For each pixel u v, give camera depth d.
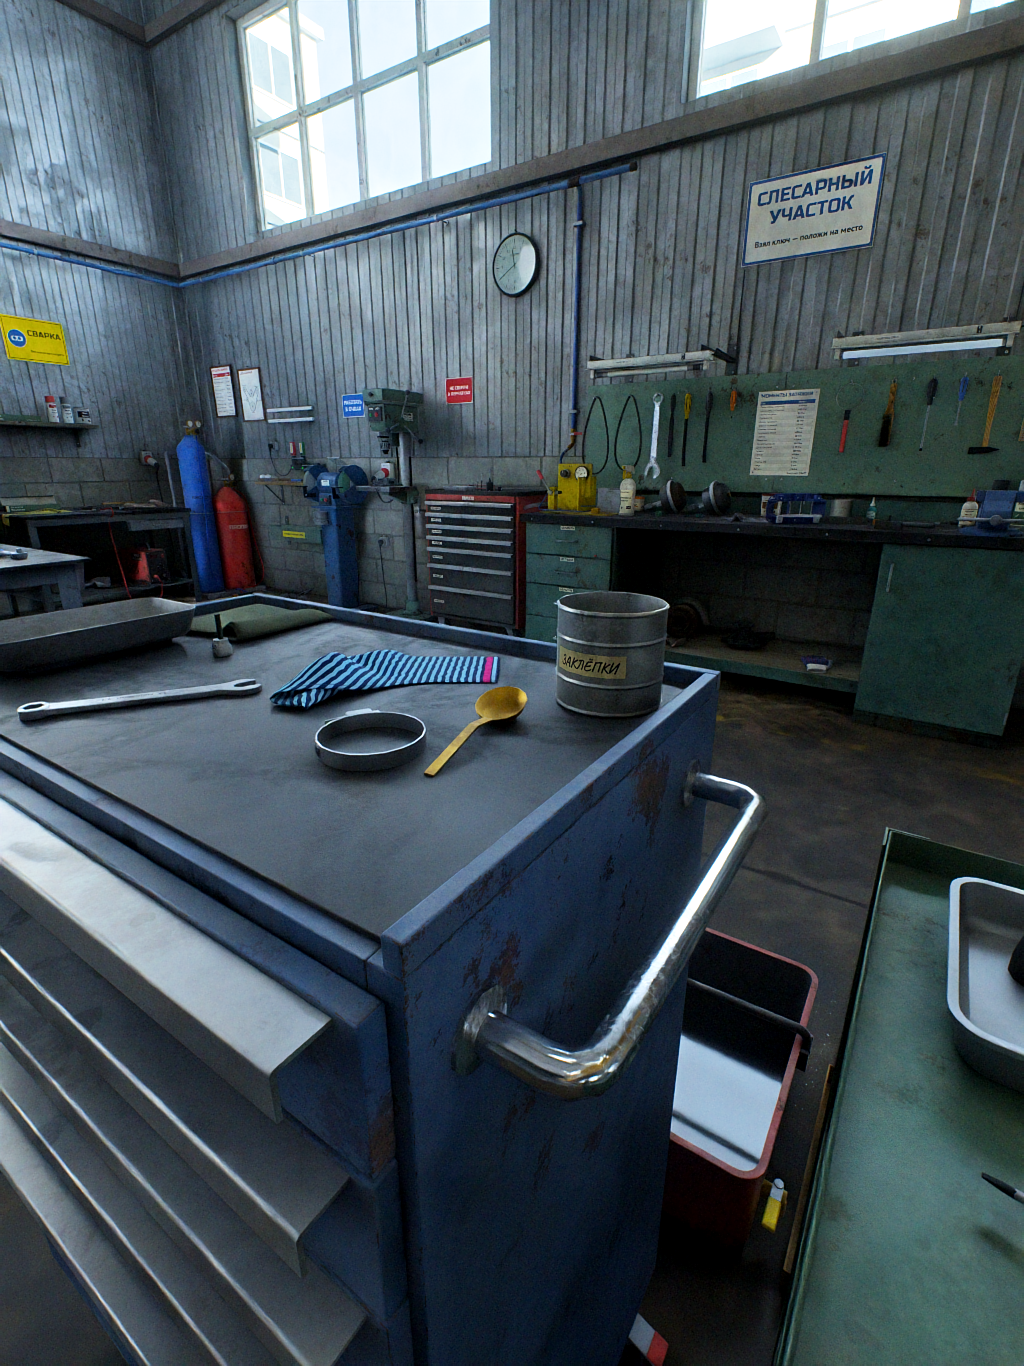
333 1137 0.286
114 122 5.119
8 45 4.518
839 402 3.207
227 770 0.423
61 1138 0.516
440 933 0.271
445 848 0.337
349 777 0.413
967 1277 0.267
